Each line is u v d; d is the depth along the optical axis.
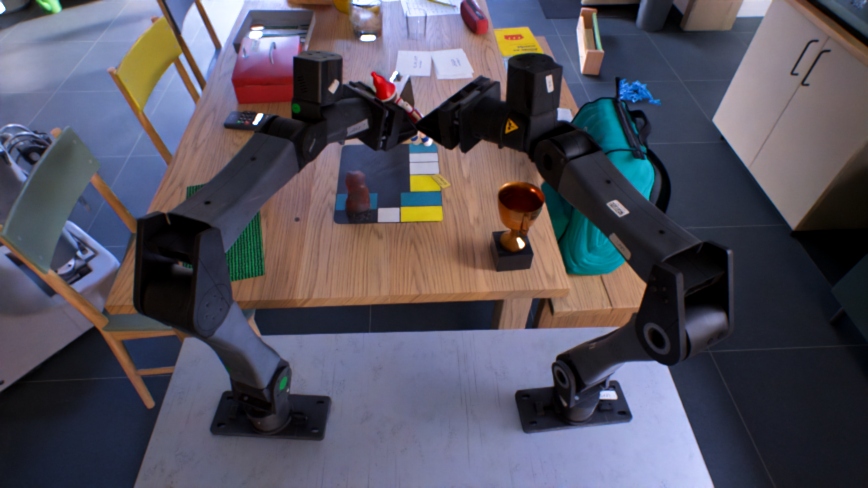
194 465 0.809
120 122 2.711
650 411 0.879
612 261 1.399
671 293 0.512
